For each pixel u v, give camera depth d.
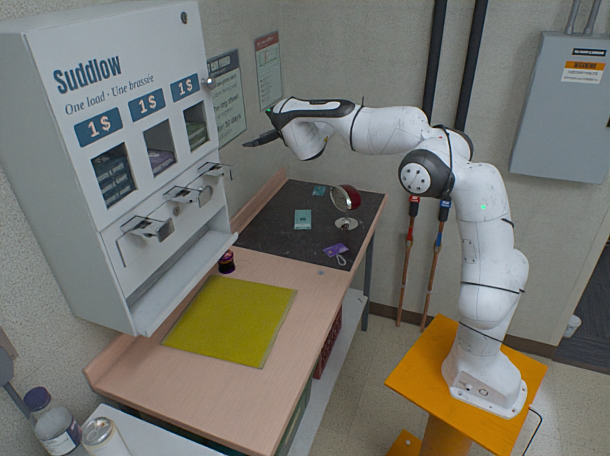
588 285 2.669
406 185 0.872
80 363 1.075
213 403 1.056
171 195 0.960
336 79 1.830
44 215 0.829
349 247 1.594
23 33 0.598
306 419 1.666
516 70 1.556
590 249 1.812
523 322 2.151
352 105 0.973
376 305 2.467
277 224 1.742
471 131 1.736
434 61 1.584
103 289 0.898
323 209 1.832
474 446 1.827
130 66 0.791
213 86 1.005
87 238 0.815
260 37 1.640
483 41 1.544
